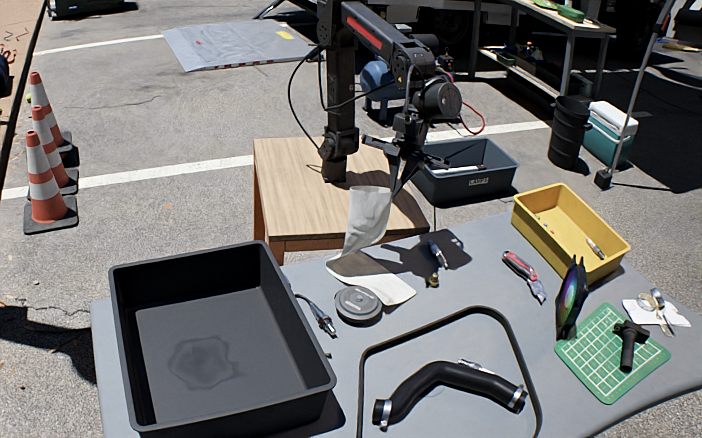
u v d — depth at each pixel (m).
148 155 2.995
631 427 1.177
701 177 2.397
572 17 2.533
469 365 0.732
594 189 2.394
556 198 1.075
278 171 1.307
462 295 0.892
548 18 2.722
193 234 2.346
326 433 0.688
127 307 0.931
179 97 3.699
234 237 2.310
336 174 1.231
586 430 0.573
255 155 1.393
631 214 2.144
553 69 3.061
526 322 0.803
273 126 3.220
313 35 4.903
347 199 1.184
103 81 4.096
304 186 1.242
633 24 4.423
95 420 1.541
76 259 2.240
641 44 4.680
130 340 0.867
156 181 2.749
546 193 1.054
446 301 0.885
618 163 2.557
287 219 1.135
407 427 0.673
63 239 2.367
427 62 0.851
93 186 2.746
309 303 0.909
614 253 0.869
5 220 2.523
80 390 1.646
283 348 0.832
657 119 3.220
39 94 2.770
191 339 0.863
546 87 2.988
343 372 0.781
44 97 2.795
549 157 2.693
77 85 4.067
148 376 0.800
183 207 2.531
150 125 3.333
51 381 1.679
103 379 0.802
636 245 1.923
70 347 1.813
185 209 2.516
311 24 5.263
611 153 2.535
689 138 2.885
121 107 3.615
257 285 0.963
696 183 2.342
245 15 5.677
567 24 2.510
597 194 2.348
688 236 1.925
